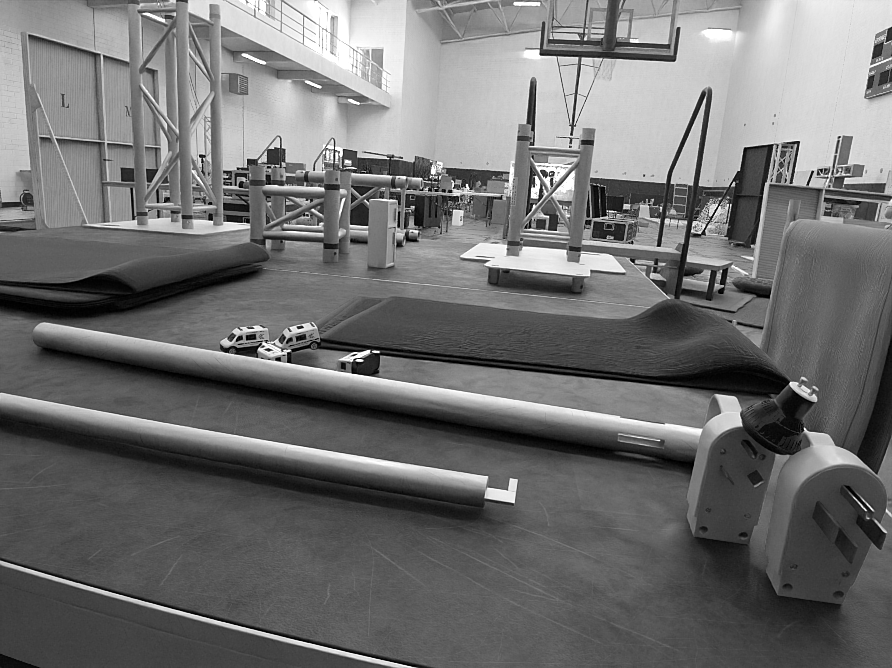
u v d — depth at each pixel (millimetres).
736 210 14527
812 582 378
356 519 449
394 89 26415
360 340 918
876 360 1325
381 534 432
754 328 4106
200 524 426
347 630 335
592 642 337
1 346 790
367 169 19699
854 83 16706
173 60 2515
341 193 1851
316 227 2014
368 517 453
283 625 335
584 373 847
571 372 848
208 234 2313
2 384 656
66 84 7016
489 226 12829
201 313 1055
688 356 876
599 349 963
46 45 6629
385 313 1106
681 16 30193
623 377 840
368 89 23411
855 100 16584
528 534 445
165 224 2571
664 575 403
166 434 514
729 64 30308
